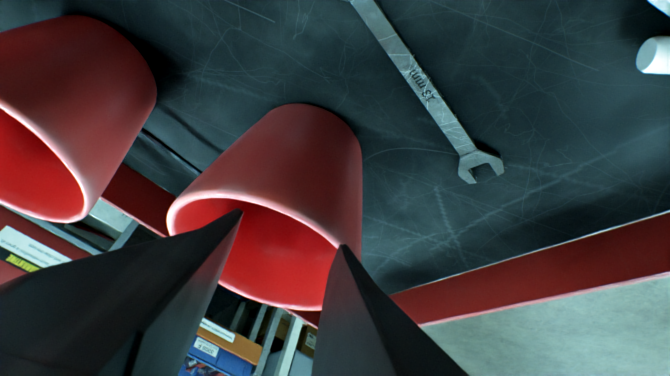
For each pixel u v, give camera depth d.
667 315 1.541
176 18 0.215
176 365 0.086
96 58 0.206
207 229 0.090
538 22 0.169
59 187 0.241
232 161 0.182
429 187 0.258
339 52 0.204
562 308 1.692
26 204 0.232
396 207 0.282
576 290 0.237
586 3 0.159
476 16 0.174
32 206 0.233
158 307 0.055
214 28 0.214
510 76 0.190
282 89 0.232
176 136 0.289
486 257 0.296
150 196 0.334
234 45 0.218
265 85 0.233
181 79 0.247
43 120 0.168
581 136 0.203
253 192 0.160
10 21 0.249
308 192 0.170
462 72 0.195
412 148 0.238
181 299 0.066
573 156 0.213
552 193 0.235
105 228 1.515
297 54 0.212
